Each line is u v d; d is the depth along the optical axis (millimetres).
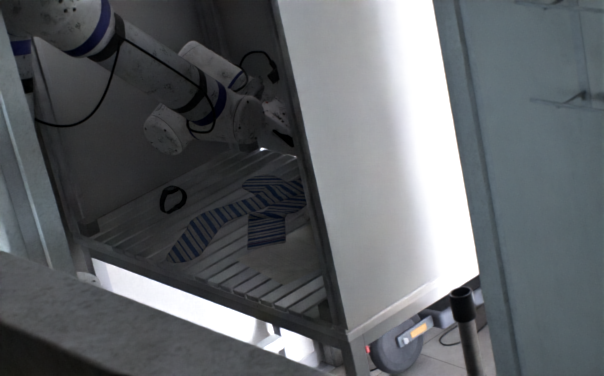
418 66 3090
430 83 3119
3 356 786
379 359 4375
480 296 4515
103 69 3870
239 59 4024
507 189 2529
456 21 2510
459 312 3091
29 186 2003
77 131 3859
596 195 2381
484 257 2702
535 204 2493
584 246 2447
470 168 2633
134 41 2956
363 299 3122
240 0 3913
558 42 2309
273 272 3428
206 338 703
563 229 2468
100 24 2865
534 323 2617
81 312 758
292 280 3370
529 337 2642
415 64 3084
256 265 3480
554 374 2632
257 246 3561
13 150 1987
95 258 3882
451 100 2618
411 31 3060
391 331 4388
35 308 774
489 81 2456
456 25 2514
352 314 3111
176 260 3595
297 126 2968
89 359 713
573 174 2399
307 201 3034
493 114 2480
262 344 4331
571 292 2515
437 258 3230
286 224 3642
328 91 2957
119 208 3970
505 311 2720
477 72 2541
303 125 2939
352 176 3038
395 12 3024
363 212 3075
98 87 3872
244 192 3874
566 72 2321
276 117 3338
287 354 4373
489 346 4471
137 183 4001
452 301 3090
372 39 3001
